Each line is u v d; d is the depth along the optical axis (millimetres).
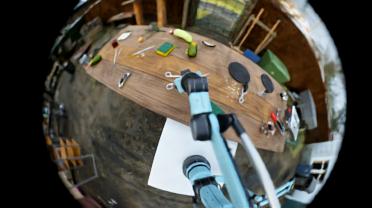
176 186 370
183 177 397
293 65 1339
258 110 487
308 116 1023
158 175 375
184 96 427
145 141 979
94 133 788
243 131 129
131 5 1093
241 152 1138
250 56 1613
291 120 336
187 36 501
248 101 488
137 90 395
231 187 89
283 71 1184
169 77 442
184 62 484
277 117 492
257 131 445
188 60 493
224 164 119
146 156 923
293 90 2081
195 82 190
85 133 711
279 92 605
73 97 733
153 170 380
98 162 653
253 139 427
